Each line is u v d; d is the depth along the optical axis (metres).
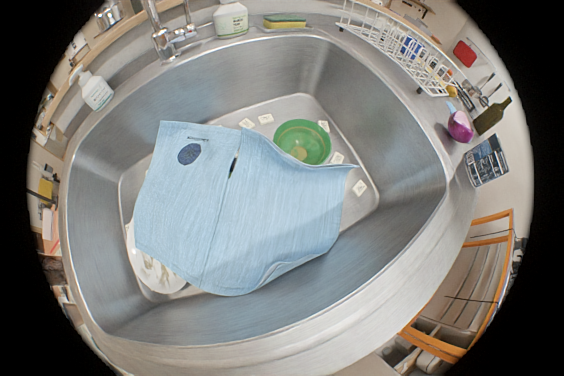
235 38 0.220
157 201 0.277
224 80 0.282
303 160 0.338
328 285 0.138
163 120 0.281
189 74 0.225
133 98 0.184
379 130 0.267
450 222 0.127
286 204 0.314
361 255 0.166
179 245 0.255
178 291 0.241
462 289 0.393
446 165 0.154
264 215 0.305
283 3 0.208
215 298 0.210
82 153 0.152
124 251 0.236
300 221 0.306
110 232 0.214
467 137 0.135
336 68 0.280
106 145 0.208
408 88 0.210
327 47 0.259
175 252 0.253
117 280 0.164
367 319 0.094
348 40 0.258
